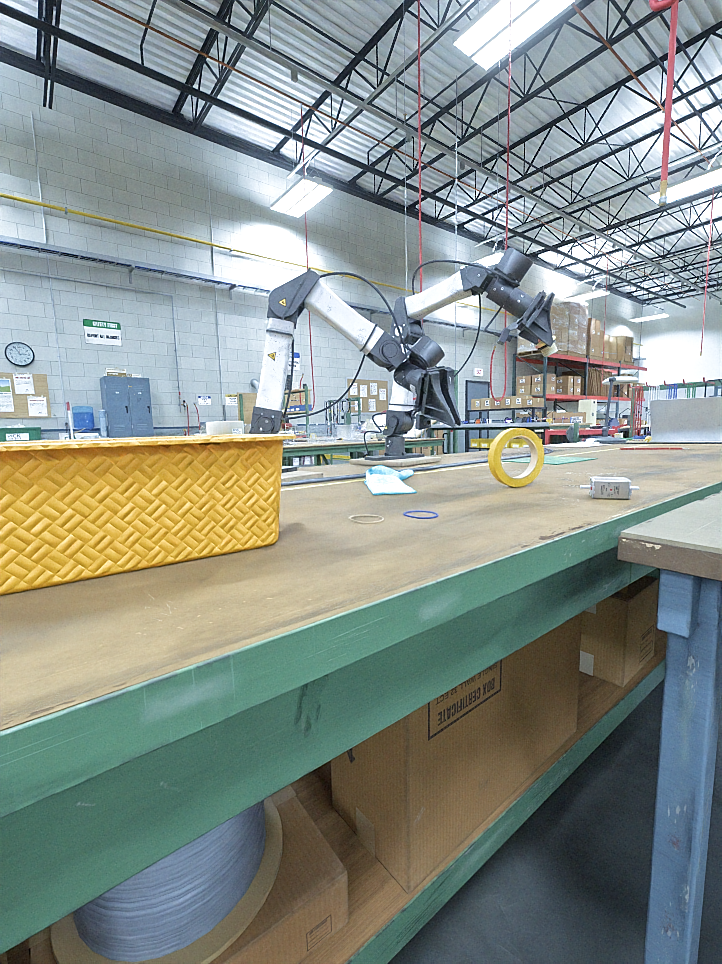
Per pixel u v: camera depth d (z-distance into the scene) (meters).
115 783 0.242
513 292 1.073
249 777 0.293
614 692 1.119
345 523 0.546
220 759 0.279
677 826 0.500
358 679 0.346
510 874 0.965
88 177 6.366
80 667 0.228
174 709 0.220
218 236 7.574
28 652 0.244
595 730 0.999
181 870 0.501
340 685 0.336
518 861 0.993
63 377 6.392
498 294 1.081
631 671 1.167
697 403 2.064
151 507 0.376
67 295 6.336
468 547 0.428
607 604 1.145
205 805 0.276
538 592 0.508
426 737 0.642
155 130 6.841
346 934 0.602
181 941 0.511
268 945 0.538
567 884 0.941
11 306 5.963
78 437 6.245
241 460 0.414
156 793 0.256
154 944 0.502
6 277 5.905
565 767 0.918
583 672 1.211
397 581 0.341
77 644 0.252
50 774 0.189
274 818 0.679
